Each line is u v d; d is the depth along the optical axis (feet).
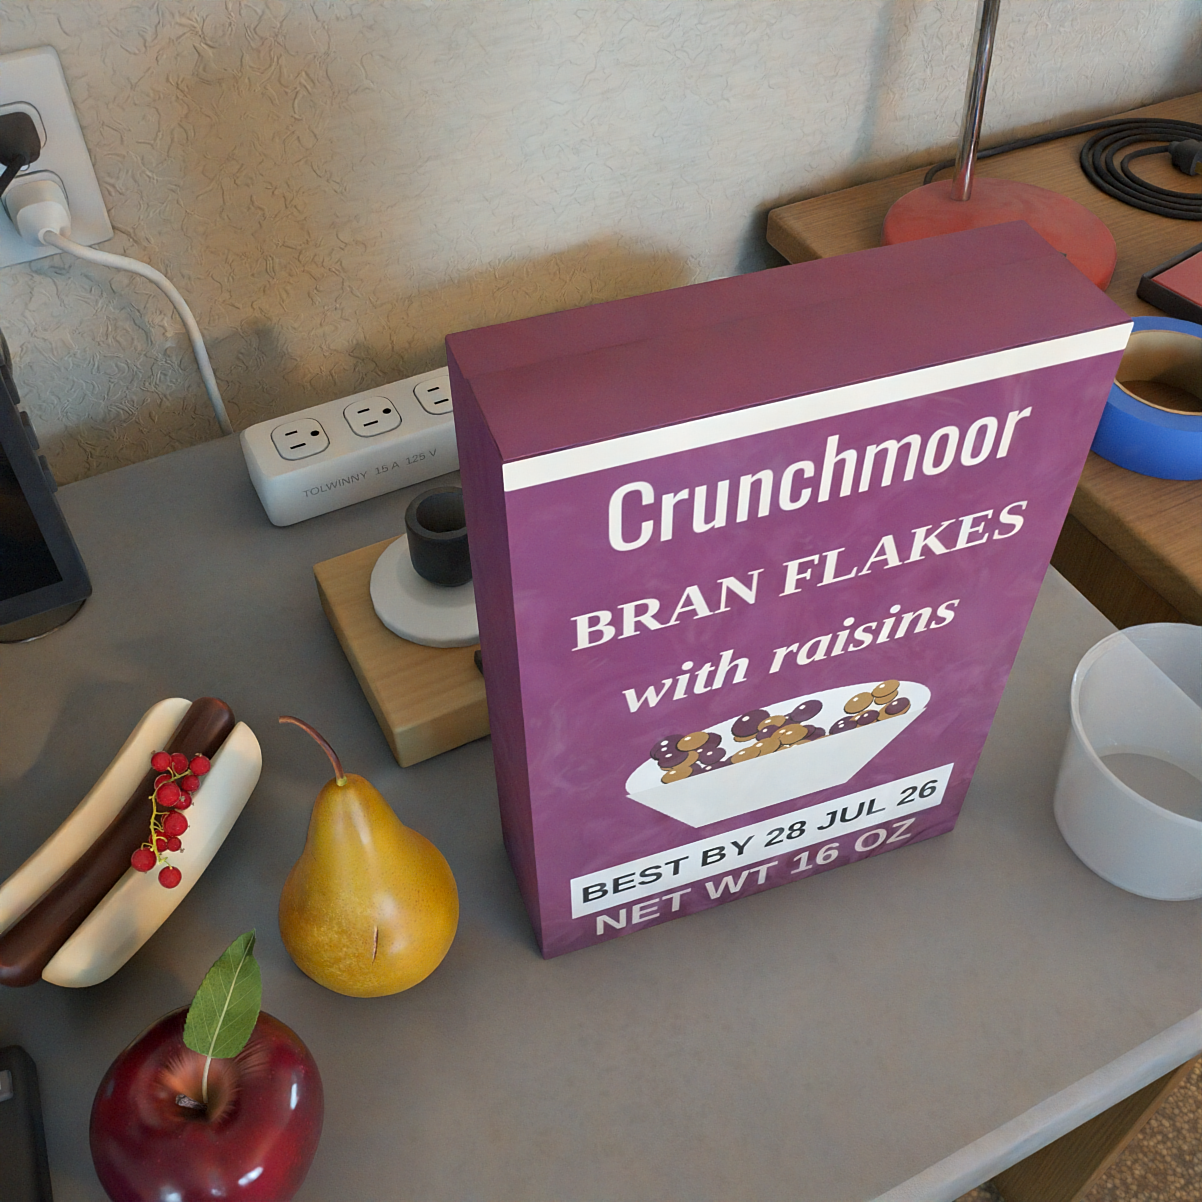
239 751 1.811
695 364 1.174
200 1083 1.436
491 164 2.676
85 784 1.954
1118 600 2.446
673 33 2.664
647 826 1.581
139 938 1.678
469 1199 1.532
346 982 1.594
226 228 2.500
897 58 2.978
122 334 2.548
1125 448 2.353
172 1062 1.427
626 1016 1.691
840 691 1.509
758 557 1.283
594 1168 1.556
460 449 1.296
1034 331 1.205
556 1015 1.693
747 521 1.239
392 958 1.582
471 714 1.942
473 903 1.809
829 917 1.788
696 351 1.188
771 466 1.195
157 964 1.747
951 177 3.129
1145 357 2.526
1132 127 3.280
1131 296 2.771
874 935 1.768
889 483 1.269
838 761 1.624
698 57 2.731
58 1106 1.612
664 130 2.817
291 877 1.640
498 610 1.318
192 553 2.298
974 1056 1.647
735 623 1.348
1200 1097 4.017
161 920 1.718
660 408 1.130
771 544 1.275
